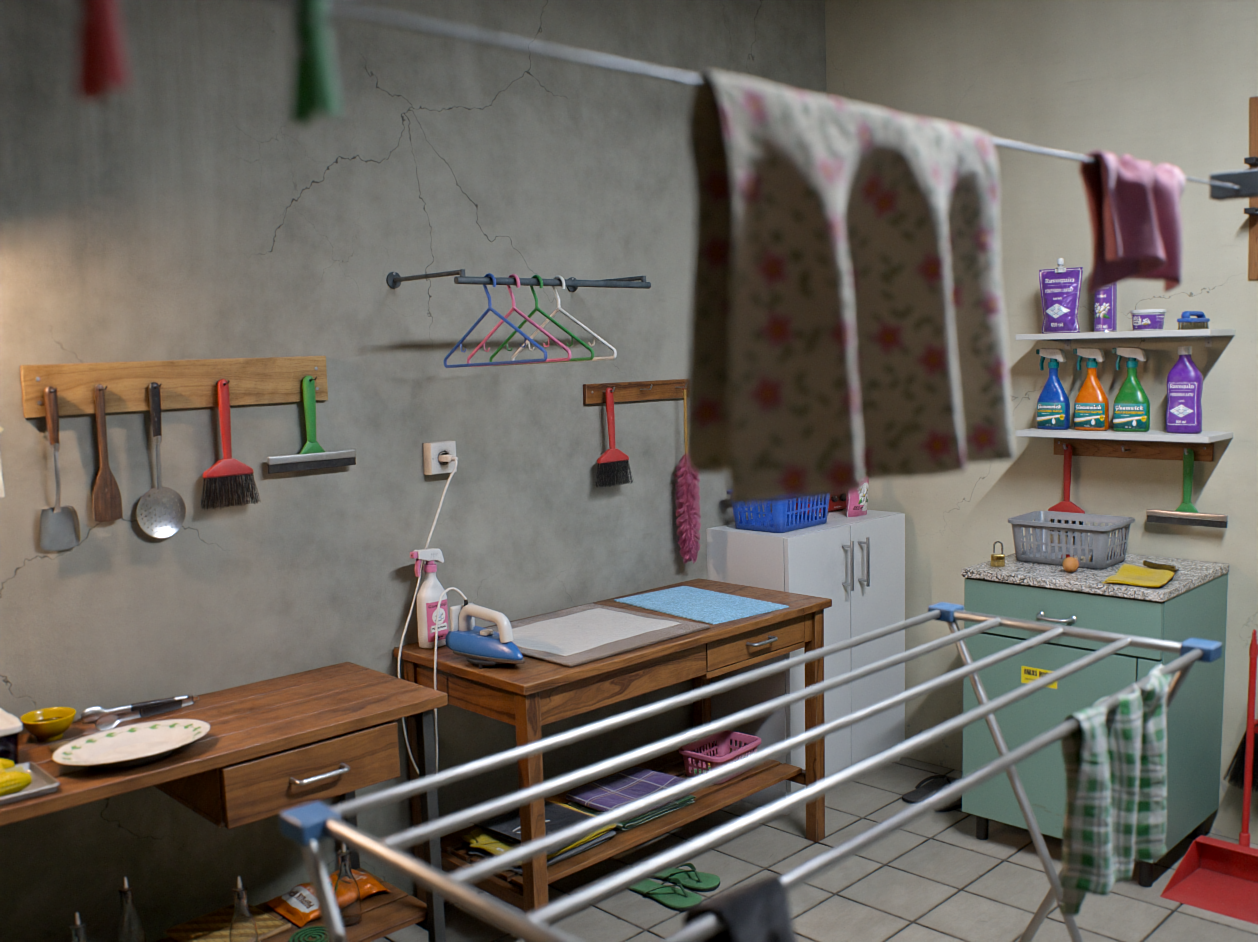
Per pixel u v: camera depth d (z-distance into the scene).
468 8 3.130
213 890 2.751
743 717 1.597
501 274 3.262
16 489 2.396
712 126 0.839
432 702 2.640
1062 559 3.437
